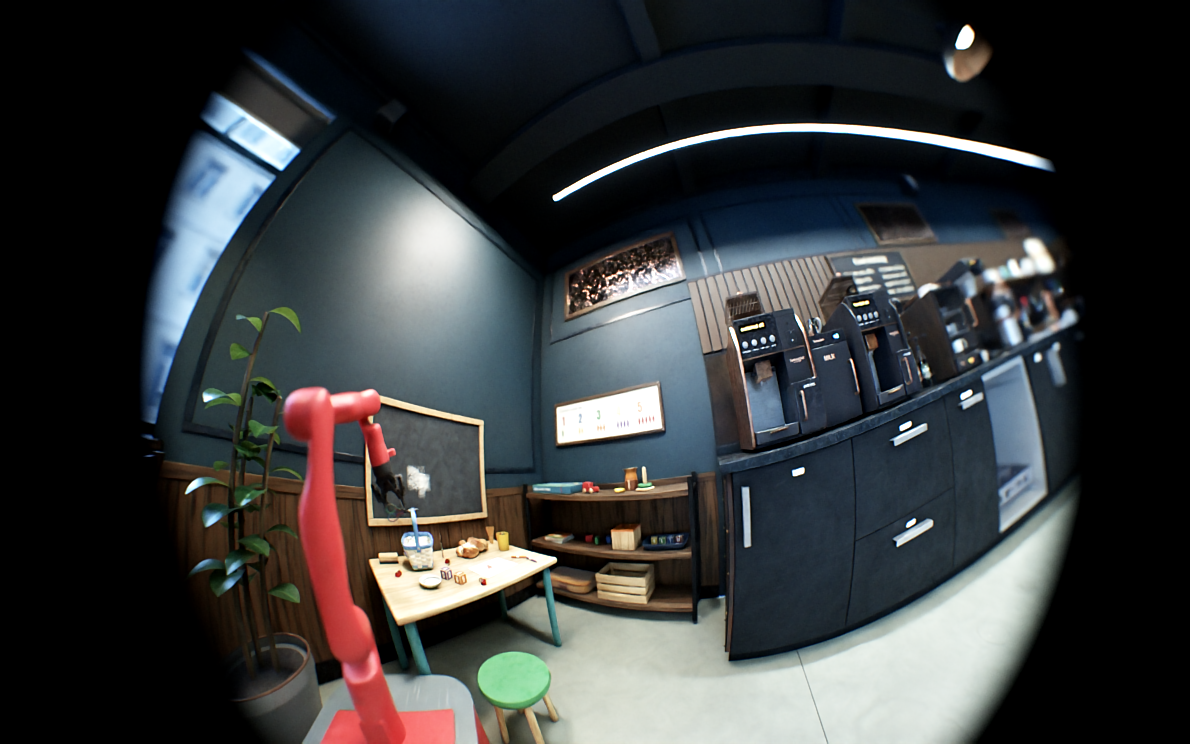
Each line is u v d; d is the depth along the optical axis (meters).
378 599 0.451
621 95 0.935
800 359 0.813
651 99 0.960
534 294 2.186
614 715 0.421
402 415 0.874
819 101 0.705
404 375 0.922
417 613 0.351
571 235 2.321
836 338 0.781
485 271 1.591
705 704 0.403
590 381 1.886
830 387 0.769
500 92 0.884
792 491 0.649
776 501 0.669
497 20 0.405
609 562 1.473
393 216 0.791
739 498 0.733
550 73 0.855
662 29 0.594
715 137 1.112
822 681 0.257
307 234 0.309
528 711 0.308
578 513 1.702
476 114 0.972
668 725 0.349
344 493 0.482
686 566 1.305
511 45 0.590
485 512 1.254
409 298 0.966
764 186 1.548
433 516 0.915
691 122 1.274
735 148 1.430
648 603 1.122
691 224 1.785
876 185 0.942
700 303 1.622
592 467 1.735
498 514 1.365
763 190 1.548
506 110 1.035
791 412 0.842
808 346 0.783
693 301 1.647
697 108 1.146
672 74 0.778
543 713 0.405
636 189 1.963
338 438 0.512
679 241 1.807
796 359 0.822
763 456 0.711
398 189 0.782
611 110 1.036
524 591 1.336
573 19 0.520
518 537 1.468
